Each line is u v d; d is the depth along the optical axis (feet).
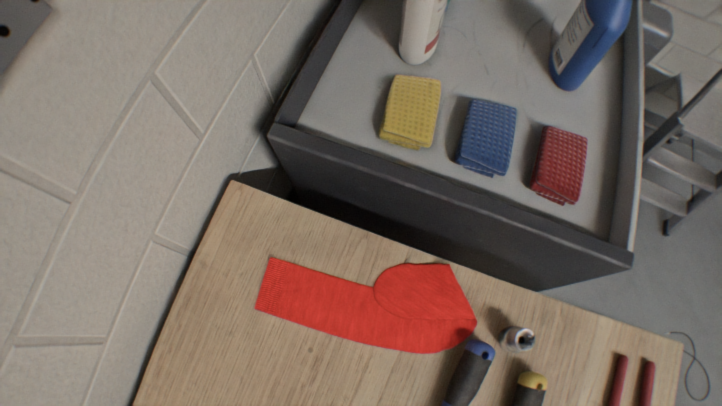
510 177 1.611
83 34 0.692
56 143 0.728
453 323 1.355
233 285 1.423
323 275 1.424
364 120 1.712
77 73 0.718
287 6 1.577
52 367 0.880
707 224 4.400
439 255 2.202
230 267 1.446
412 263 1.434
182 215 1.392
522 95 1.745
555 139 1.562
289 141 1.468
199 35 1.099
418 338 1.341
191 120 1.248
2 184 0.620
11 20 0.487
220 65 1.280
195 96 1.210
